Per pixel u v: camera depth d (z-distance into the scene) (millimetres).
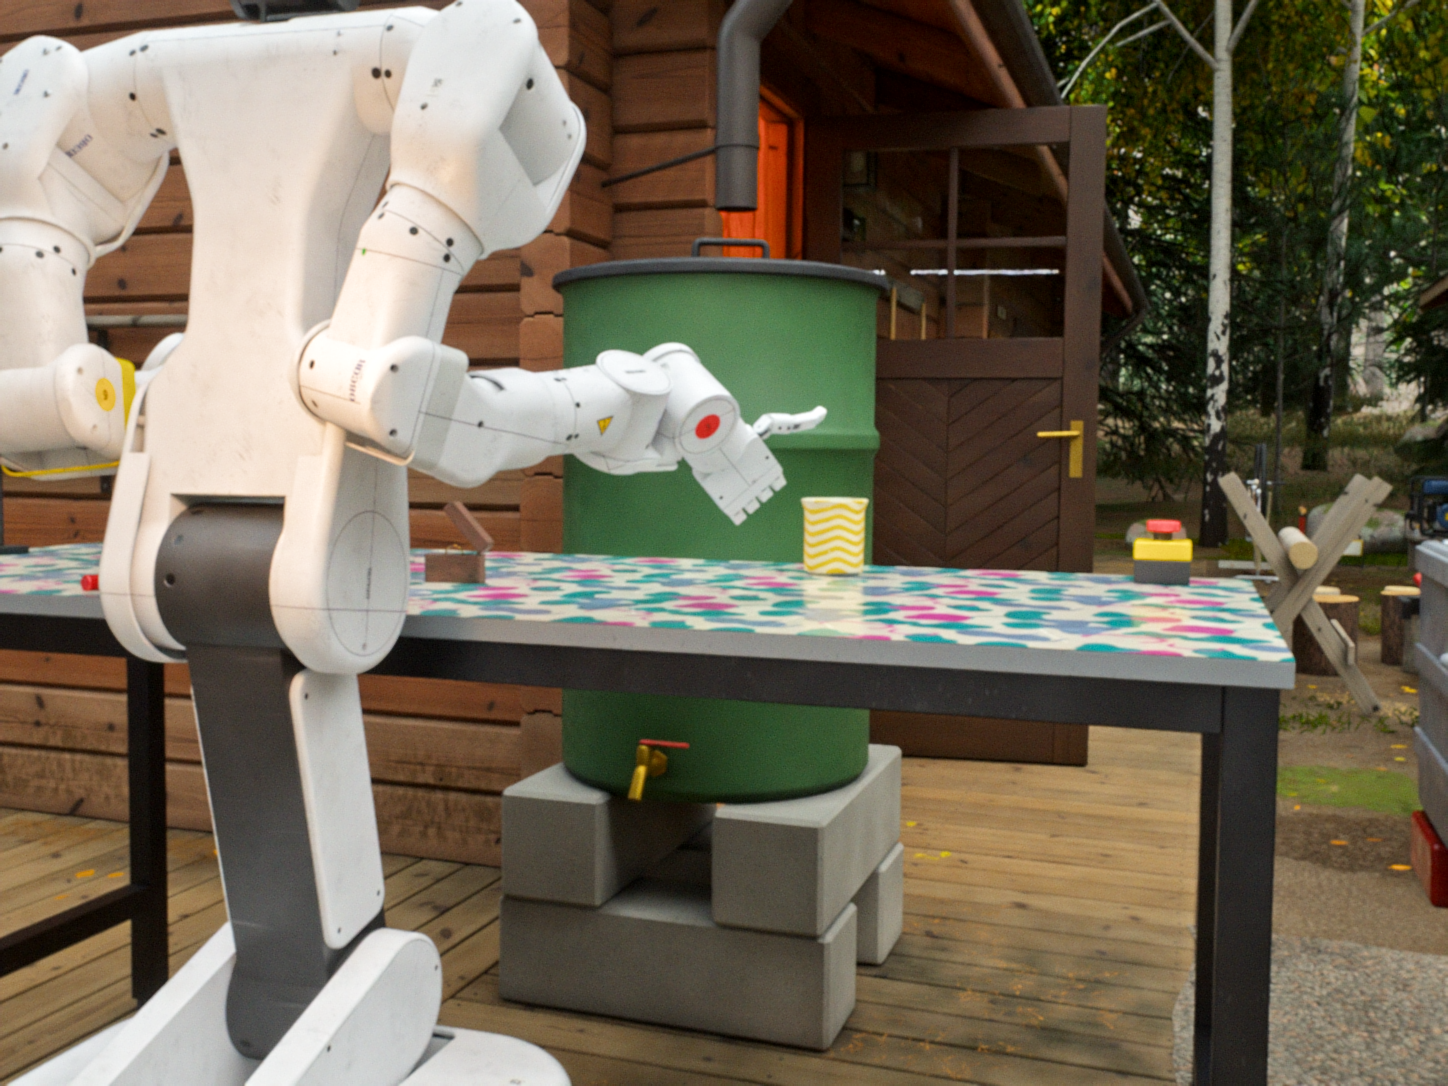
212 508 1208
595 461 1326
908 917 2874
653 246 2963
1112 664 1175
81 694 3567
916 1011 2399
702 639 1290
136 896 2322
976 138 4174
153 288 3408
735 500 1504
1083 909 2939
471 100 1075
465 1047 1367
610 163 2973
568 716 2457
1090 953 2683
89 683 3551
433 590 1603
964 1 3673
